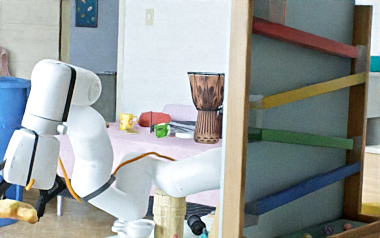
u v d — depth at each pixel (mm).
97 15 9447
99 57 9553
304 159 1271
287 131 1172
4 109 4625
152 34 5809
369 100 4044
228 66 1107
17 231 4641
